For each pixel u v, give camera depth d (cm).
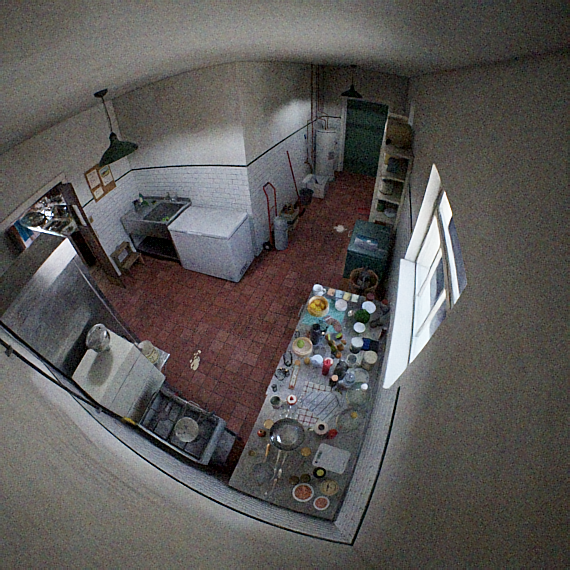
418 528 39.3
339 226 448.2
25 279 108.4
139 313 338.4
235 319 329.7
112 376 151.1
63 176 216.2
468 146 71.7
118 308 345.3
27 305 108.8
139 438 143.7
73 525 18.1
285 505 128.7
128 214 353.6
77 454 44.5
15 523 11.0
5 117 38.1
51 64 23.5
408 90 355.9
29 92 31.3
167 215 381.1
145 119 252.8
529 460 20.5
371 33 48.8
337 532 91.9
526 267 35.8
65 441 45.8
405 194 272.1
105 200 309.2
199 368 287.3
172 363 290.5
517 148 36.6
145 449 119.0
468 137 70.8
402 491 60.4
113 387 150.9
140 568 18.2
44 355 127.6
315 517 126.4
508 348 38.0
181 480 94.2
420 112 201.3
